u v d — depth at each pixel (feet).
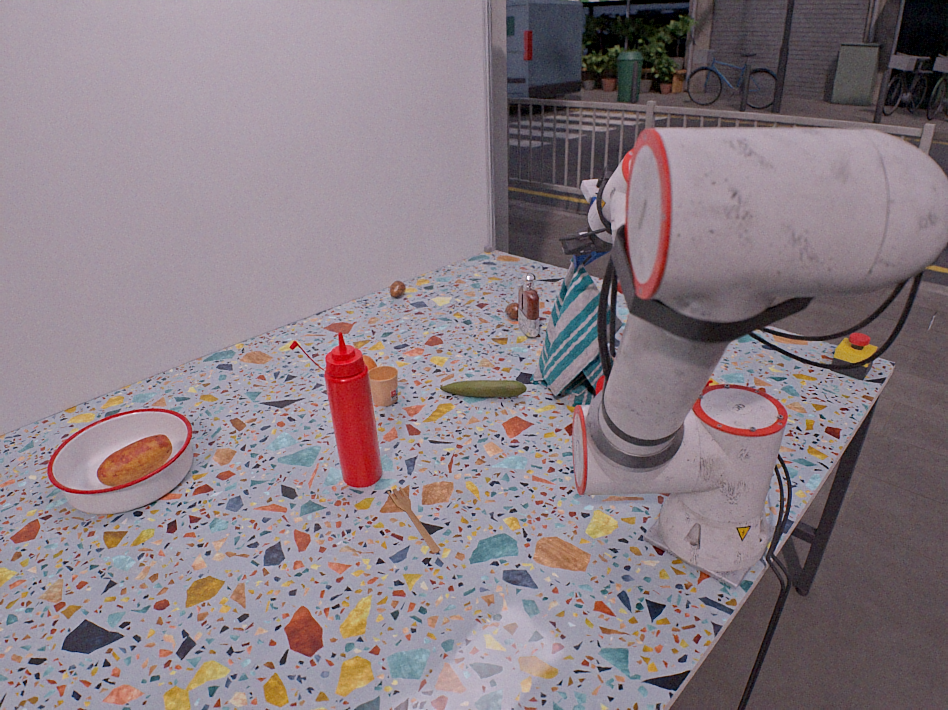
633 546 2.754
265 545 2.830
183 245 4.224
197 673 2.221
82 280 3.801
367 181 5.195
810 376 4.021
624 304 5.191
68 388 3.934
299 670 2.237
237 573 2.676
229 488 3.208
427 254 5.974
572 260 3.510
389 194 5.409
